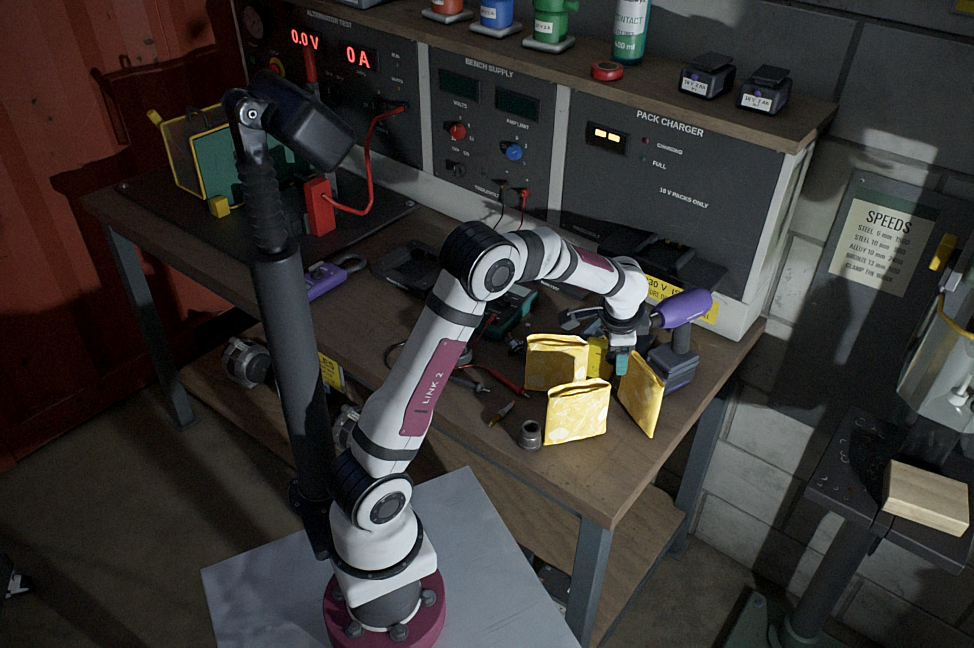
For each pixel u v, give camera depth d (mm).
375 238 1846
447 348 775
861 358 1570
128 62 2155
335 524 861
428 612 993
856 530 1560
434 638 998
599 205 1611
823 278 1531
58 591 2015
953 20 1174
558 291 1696
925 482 1179
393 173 1993
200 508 2242
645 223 1560
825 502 1201
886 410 1596
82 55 2014
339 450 2181
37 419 2347
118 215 1888
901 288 1439
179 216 1868
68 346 2334
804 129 1227
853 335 1554
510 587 1076
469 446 1418
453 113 1741
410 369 777
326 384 2266
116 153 2205
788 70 1279
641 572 1896
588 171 1583
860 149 1365
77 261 2279
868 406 1618
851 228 1441
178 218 1861
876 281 1464
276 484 2323
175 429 2489
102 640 1912
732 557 2159
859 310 1517
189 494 2282
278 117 629
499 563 1107
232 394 2348
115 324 2479
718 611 2034
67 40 1966
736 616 2025
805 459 1808
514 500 2061
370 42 1791
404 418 786
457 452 2191
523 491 2086
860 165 1376
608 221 1618
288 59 2018
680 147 1418
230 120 633
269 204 679
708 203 1442
